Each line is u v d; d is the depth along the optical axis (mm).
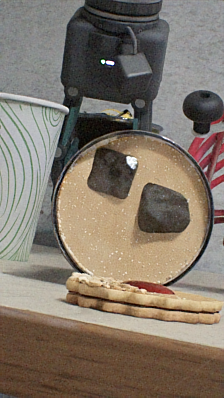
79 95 842
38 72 1216
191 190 530
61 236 521
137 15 810
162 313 395
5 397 1199
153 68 823
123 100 843
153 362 328
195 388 321
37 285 493
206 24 1126
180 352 325
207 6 1127
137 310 393
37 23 1223
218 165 813
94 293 402
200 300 410
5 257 696
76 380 340
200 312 407
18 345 351
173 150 529
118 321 368
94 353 338
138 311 393
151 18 818
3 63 1239
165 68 1144
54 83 1205
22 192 695
